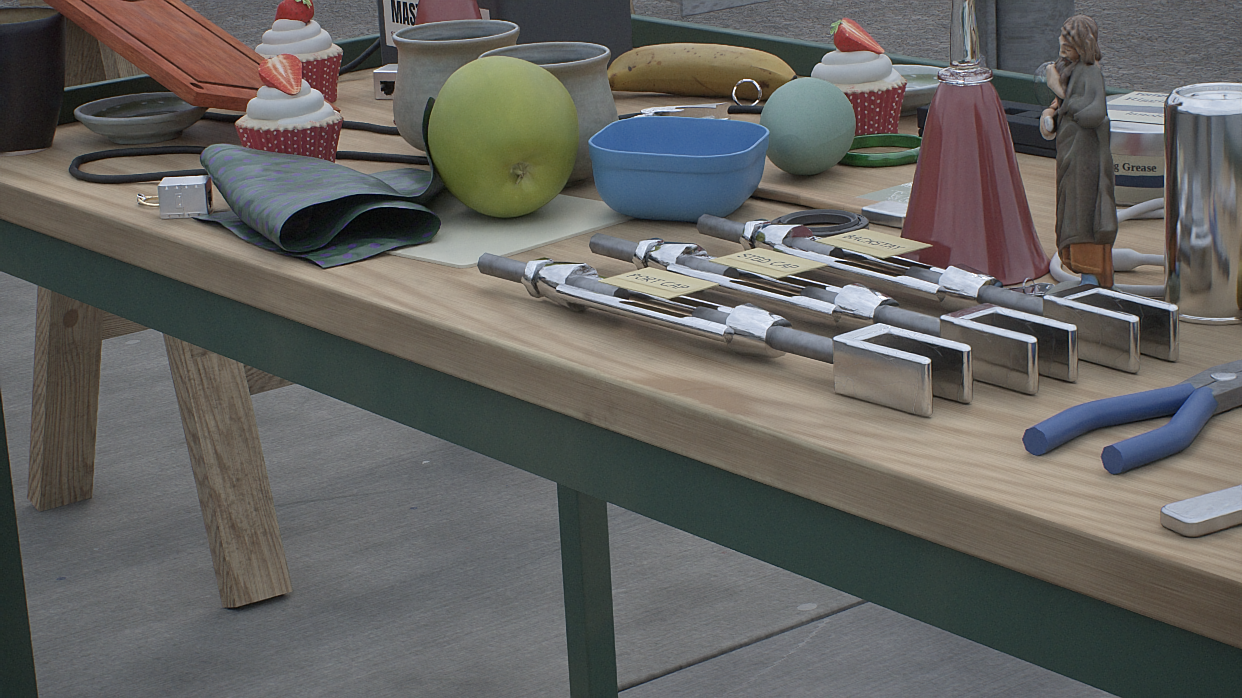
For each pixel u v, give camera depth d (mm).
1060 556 1077
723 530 1264
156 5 1977
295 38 1988
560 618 3258
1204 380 1205
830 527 1201
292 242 1578
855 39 1759
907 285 1373
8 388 4330
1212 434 1168
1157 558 1036
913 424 1203
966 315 1266
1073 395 1231
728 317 1308
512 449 1394
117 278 1717
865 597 1192
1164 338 1269
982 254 1418
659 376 1295
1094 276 1348
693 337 1357
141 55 1837
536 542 3515
